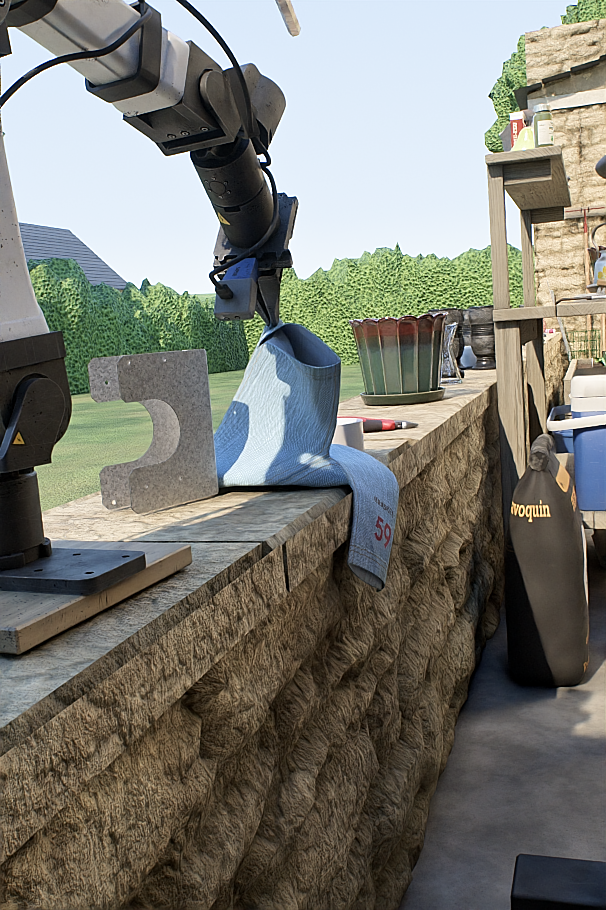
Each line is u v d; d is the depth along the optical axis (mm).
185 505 918
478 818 1379
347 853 926
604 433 2199
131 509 919
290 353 917
